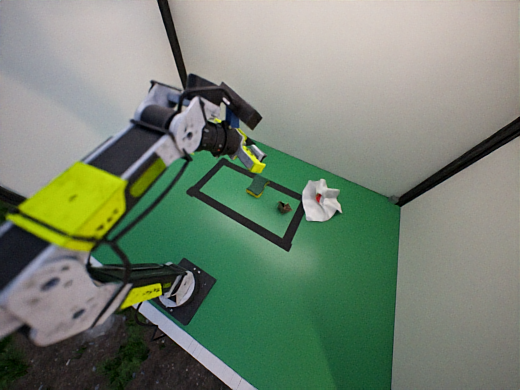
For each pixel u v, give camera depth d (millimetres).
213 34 656
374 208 758
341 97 597
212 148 318
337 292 552
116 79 643
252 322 489
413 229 631
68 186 163
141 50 671
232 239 624
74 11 488
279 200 741
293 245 630
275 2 503
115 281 226
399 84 499
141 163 183
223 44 665
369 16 435
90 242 154
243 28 592
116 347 1028
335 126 682
